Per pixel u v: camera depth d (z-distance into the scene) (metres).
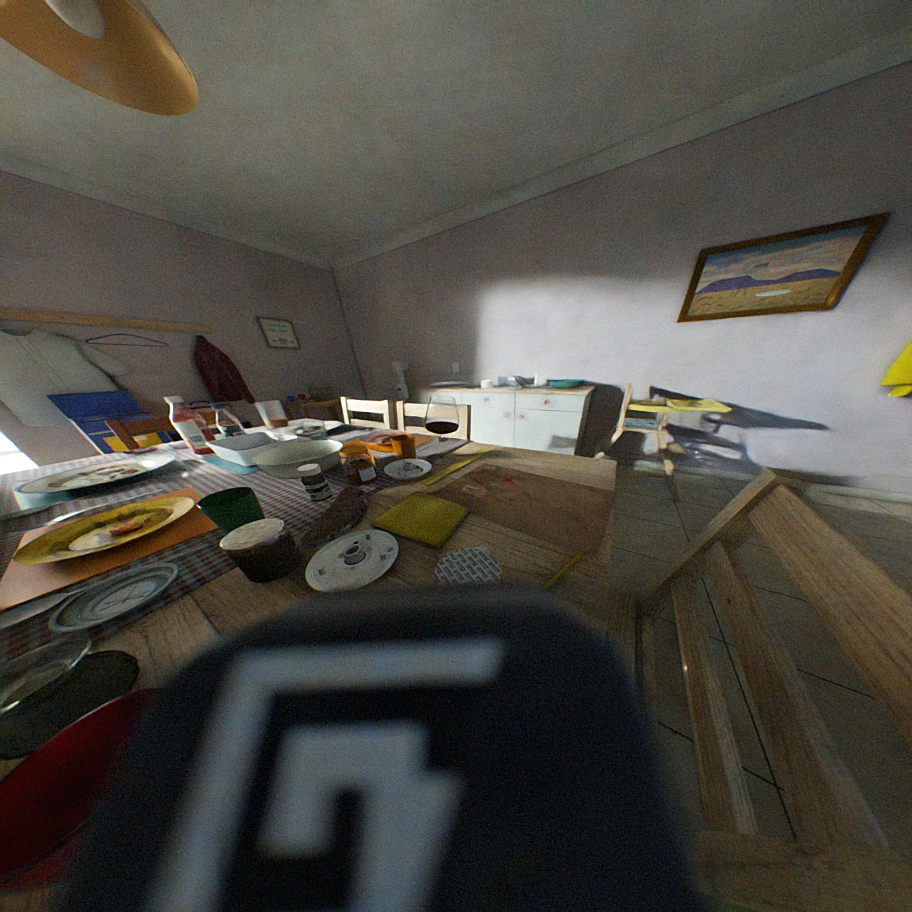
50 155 1.249
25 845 0.127
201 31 0.819
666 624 0.821
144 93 0.429
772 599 0.892
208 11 0.775
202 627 0.269
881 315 1.195
